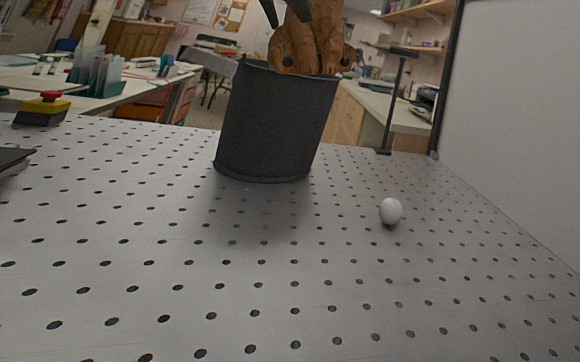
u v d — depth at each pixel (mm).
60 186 586
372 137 1934
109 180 640
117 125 935
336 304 452
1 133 737
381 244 622
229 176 761
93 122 919
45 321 344
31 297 367
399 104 2100
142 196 610
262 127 775
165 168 739
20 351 311
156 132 946
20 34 4078
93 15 2288
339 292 476
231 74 4035
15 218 484
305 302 444
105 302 381
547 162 814
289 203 702
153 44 6598
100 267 429
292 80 802
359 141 1906
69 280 399
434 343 422
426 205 844
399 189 912
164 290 414
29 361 305
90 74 1337
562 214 737
